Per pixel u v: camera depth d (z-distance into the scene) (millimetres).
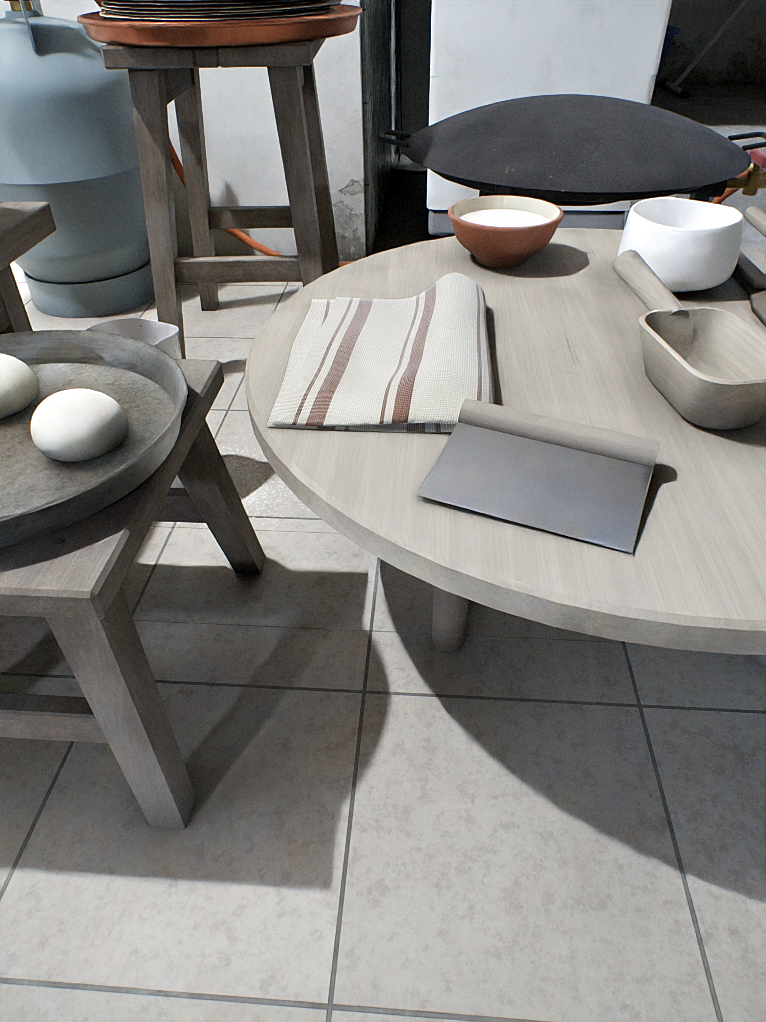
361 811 564
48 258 1239
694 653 684
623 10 1301
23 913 507
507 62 1365
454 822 555
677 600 398
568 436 495
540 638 702
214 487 674
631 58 1346
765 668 668
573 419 552
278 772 591
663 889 514
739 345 570
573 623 410
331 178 1454
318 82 1348
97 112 1145
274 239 1540
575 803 566
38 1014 459
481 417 514
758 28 3253
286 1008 459
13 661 689
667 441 525
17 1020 456
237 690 658
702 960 478
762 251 844
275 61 862
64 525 448
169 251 1013
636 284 636
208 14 830
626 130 960
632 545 431
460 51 1359
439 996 463
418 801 569
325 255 1276
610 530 440
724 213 749
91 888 520
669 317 592
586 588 407
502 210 846
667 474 493
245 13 834
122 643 481
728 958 478
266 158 1439
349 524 471
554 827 551
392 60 2066
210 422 1033
